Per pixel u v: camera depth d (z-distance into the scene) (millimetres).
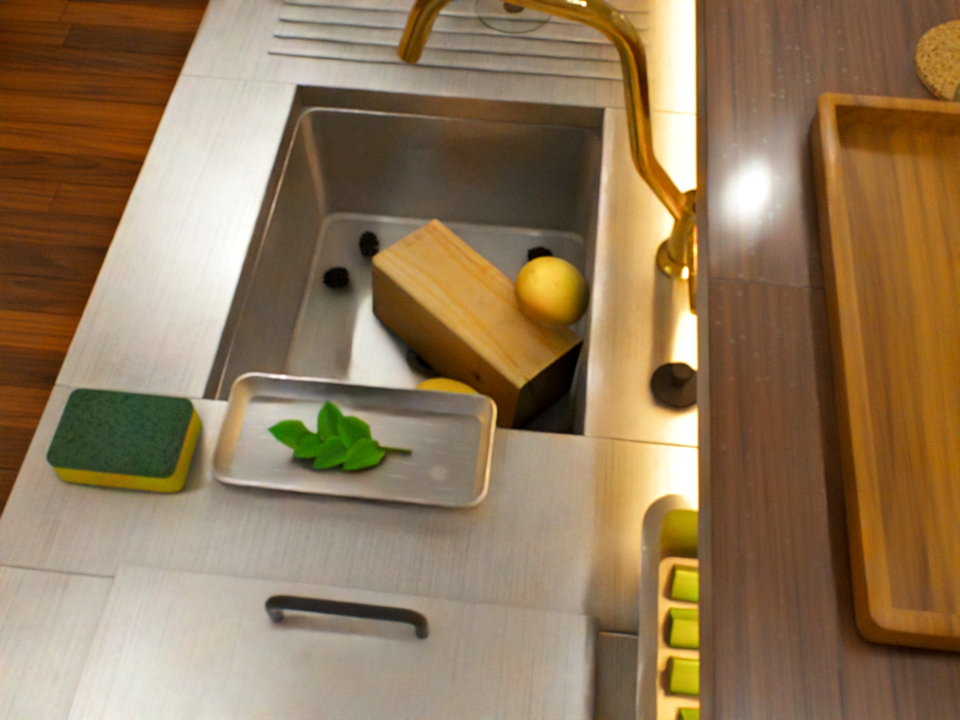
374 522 715
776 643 486
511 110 962
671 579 685
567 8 633
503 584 690
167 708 637
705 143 671
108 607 673
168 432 720
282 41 997
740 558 510
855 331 550
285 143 939
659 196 770
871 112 650
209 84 964
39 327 1905
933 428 541
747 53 718
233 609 672
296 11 1022
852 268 575
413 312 959
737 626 491
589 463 740
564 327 931
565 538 708
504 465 740
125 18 2395
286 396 769
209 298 824
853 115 654
